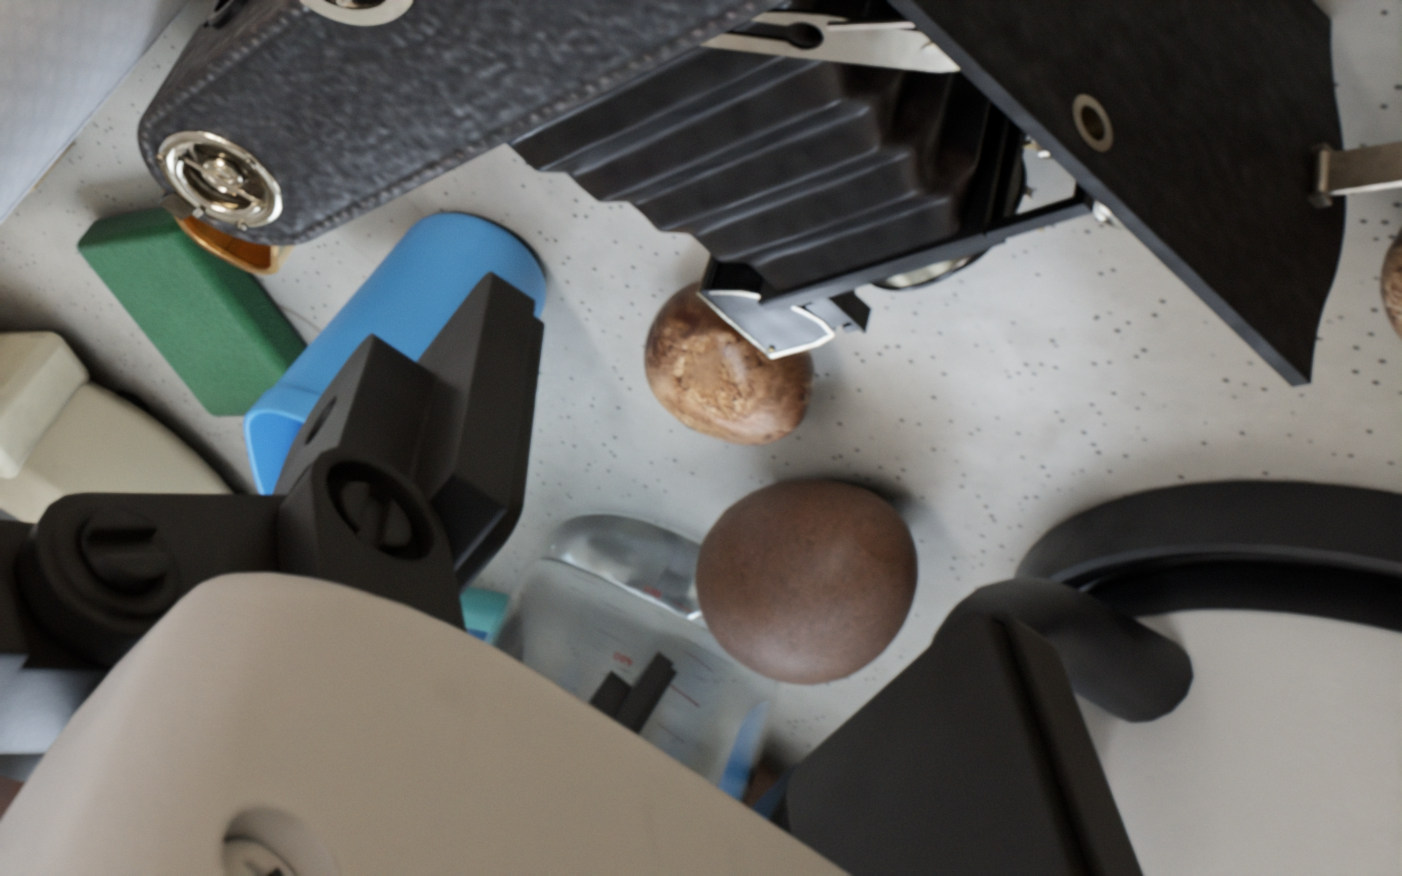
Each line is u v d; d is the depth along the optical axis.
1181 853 0.356
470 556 0.122
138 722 0.071
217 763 0.068
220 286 0.575
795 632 0.453
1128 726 0.387
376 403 0.137
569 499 0.574
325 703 0.074
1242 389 0.381
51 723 0.102
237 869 0.066
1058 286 0.391
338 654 0.077
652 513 0.551
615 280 0.479
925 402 0.442
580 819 0.075
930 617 0.505
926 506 0.471
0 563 0.101
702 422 0.447
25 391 0.671
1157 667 0.378
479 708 0.078
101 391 0.694
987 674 0.143
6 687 0.098
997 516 0.457
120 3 0.449
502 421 0.128
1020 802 0.129
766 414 0.432
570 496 0.572
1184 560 0.409
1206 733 0.370
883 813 0.145
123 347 0.685
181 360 0.626
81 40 0.437
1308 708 0.360
